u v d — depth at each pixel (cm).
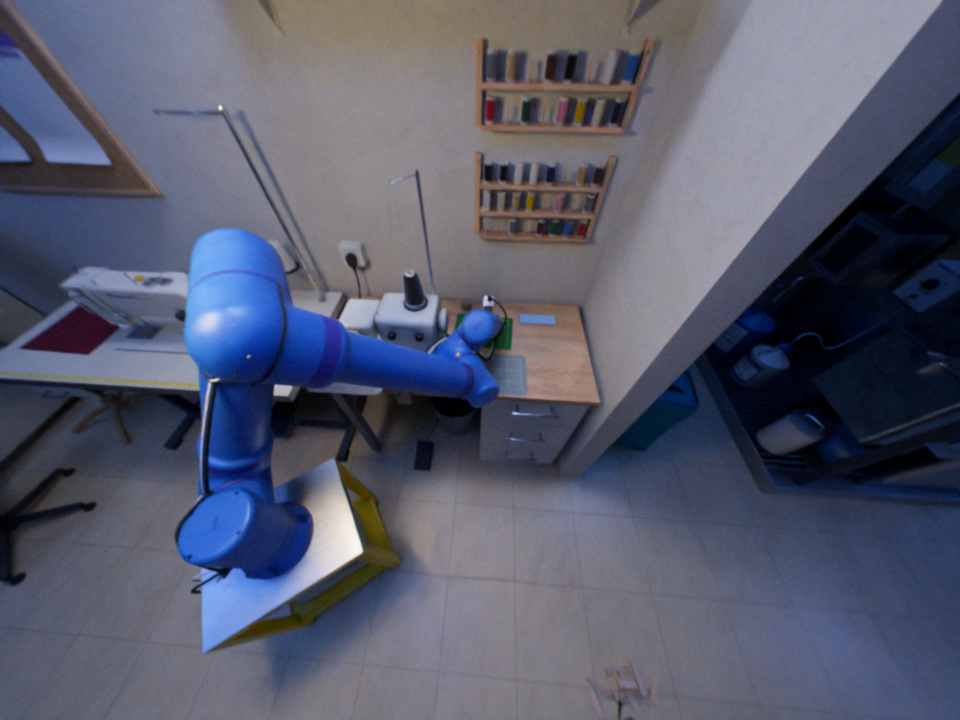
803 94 41.7
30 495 144.2
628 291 90.6
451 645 117.5
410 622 121.8
